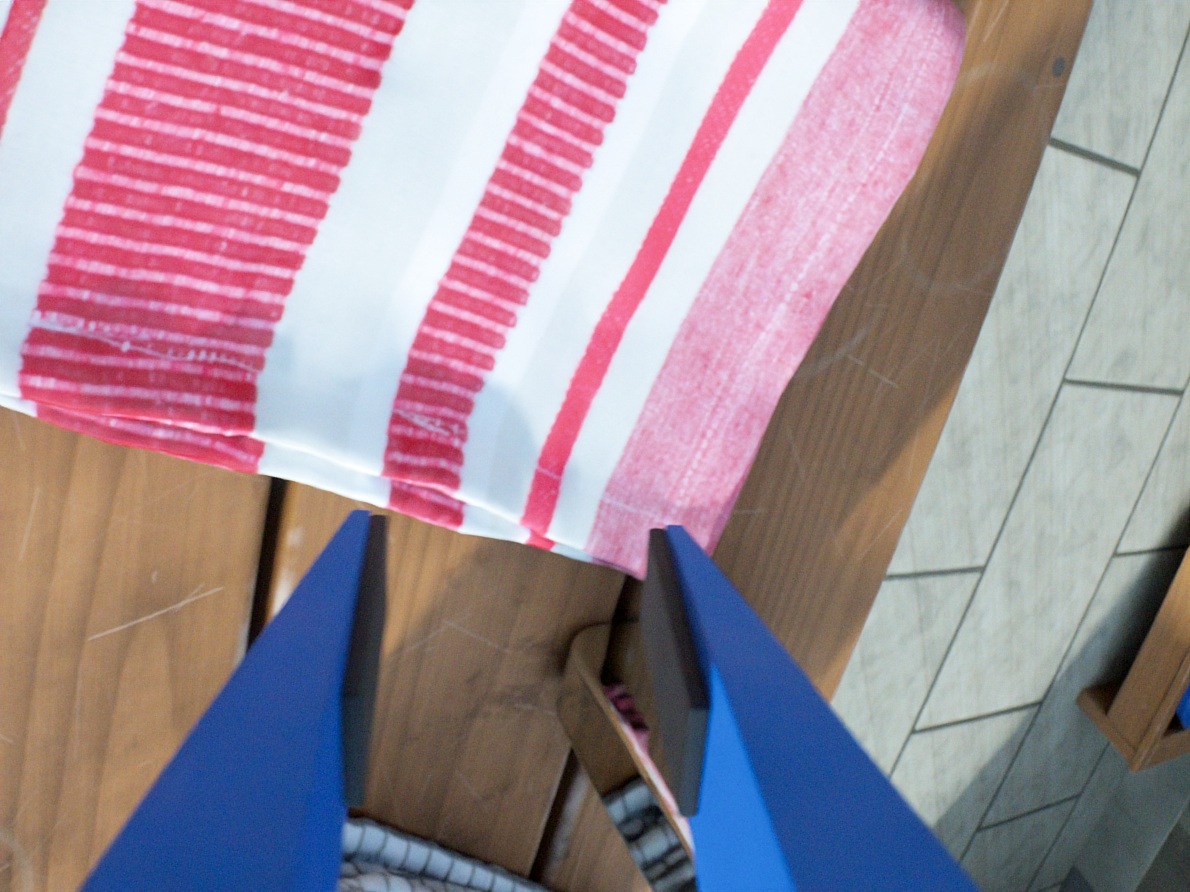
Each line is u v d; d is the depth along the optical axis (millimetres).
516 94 270
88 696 300
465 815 391
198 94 233
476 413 304
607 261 304
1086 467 1919
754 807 88
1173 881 2535
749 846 89
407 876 370
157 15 221
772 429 374
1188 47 1568
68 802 312
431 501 300
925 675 1960
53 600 283
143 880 70
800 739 94
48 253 230
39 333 232
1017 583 1974
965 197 368
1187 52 1572
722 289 324
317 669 98
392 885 349
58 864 321
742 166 308
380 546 126
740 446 341
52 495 270
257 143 243
